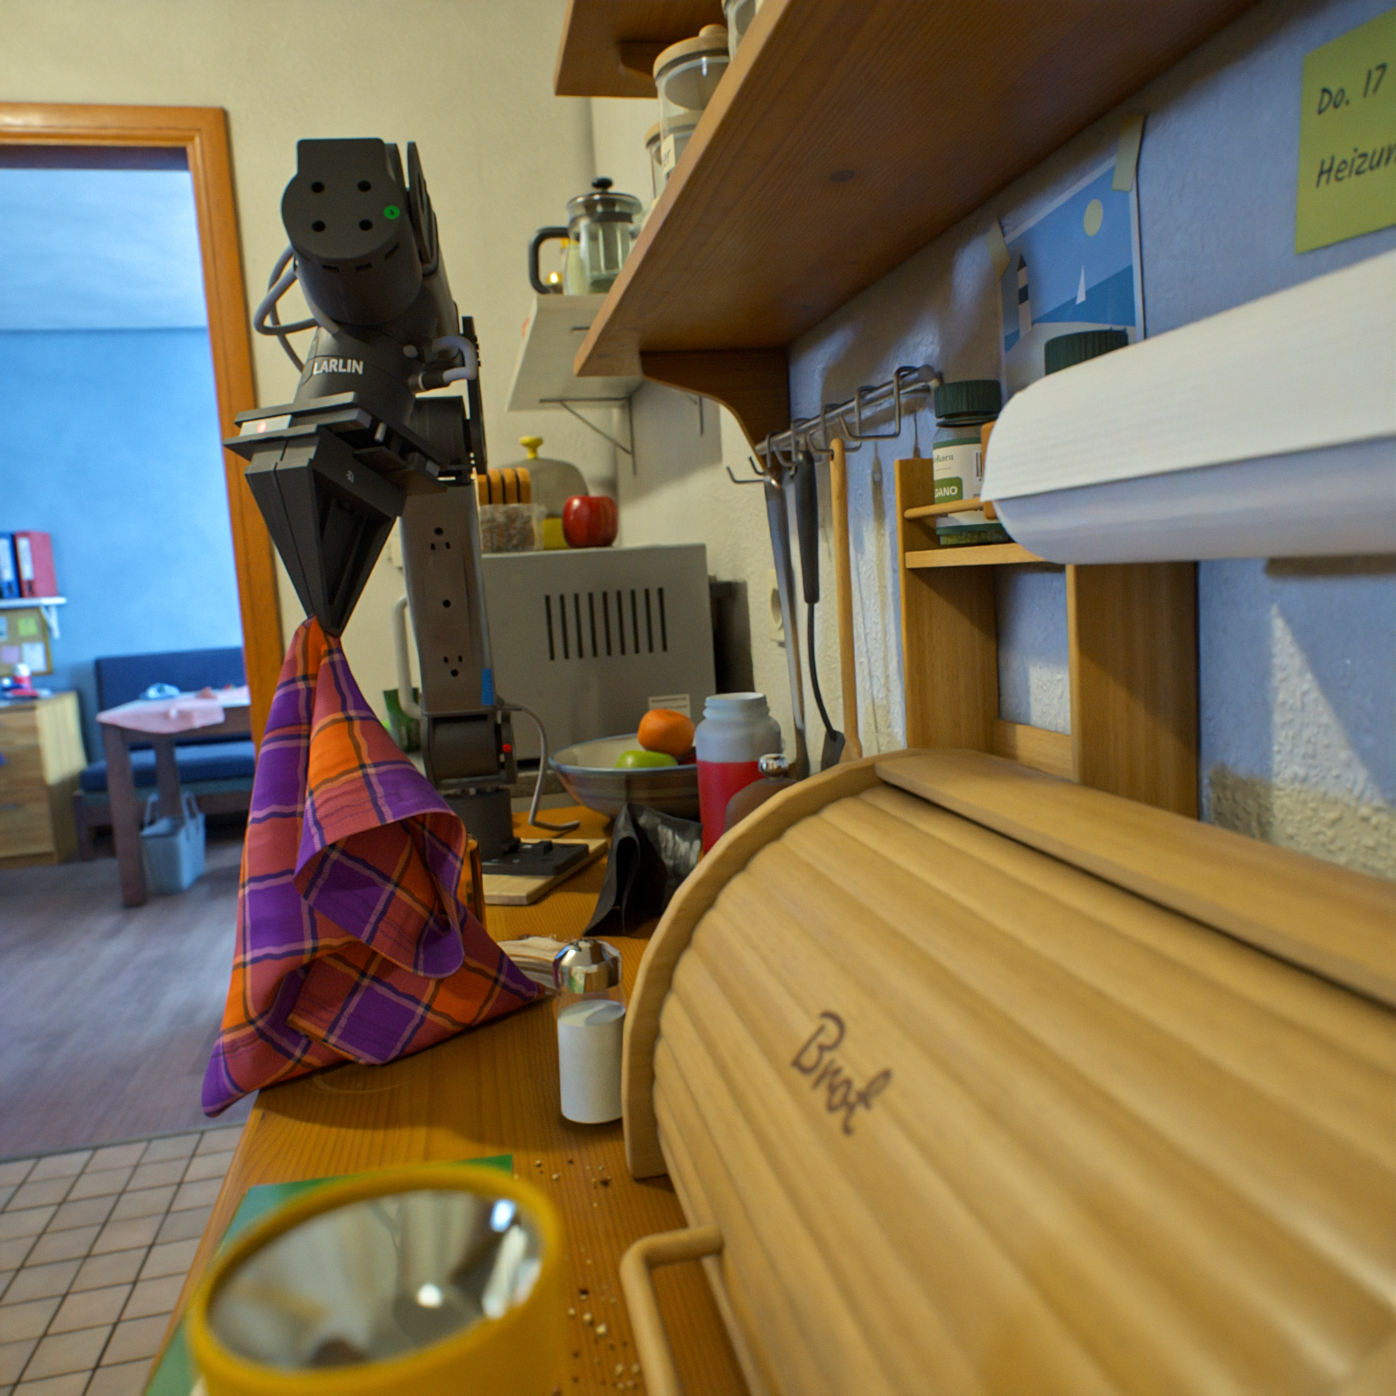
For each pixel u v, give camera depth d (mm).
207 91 2078
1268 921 254
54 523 5418
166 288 4765
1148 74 524
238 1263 174
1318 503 297
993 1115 255
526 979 682
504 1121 545
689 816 1094
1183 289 530
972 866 364
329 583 618
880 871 392
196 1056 2788
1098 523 398
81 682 5511
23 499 5379
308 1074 613
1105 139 580
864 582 974
